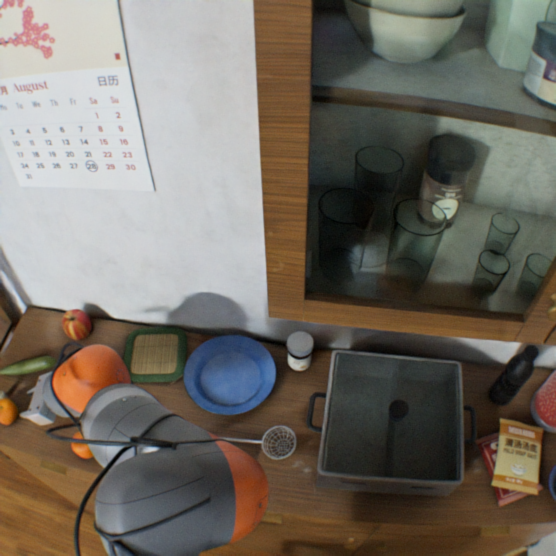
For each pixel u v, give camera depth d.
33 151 0.820
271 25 0.336
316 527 1.034
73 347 1.157
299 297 0.584
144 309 1.175
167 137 0.772
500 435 0.957
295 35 0.340
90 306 1.210
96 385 0.771
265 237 0.516
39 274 1.139
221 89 0.690
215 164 0.804
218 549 1.565
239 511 0.504
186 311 1.151
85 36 0.629
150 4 0.589
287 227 0.500
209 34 0.620
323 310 0.597
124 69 0.672
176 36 0.627
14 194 0.926
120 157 0.810
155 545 0.444
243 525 0.512
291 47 0.348
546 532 0.970
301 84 0.373
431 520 0.870
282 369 1.121
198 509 0.474
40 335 1.180
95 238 0.997
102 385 0.776
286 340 1.179
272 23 0.334
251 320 1.137
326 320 0.612
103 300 1.177
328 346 1.173
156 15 0.602
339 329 1.112
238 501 0.506
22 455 1.060
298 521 1.001
